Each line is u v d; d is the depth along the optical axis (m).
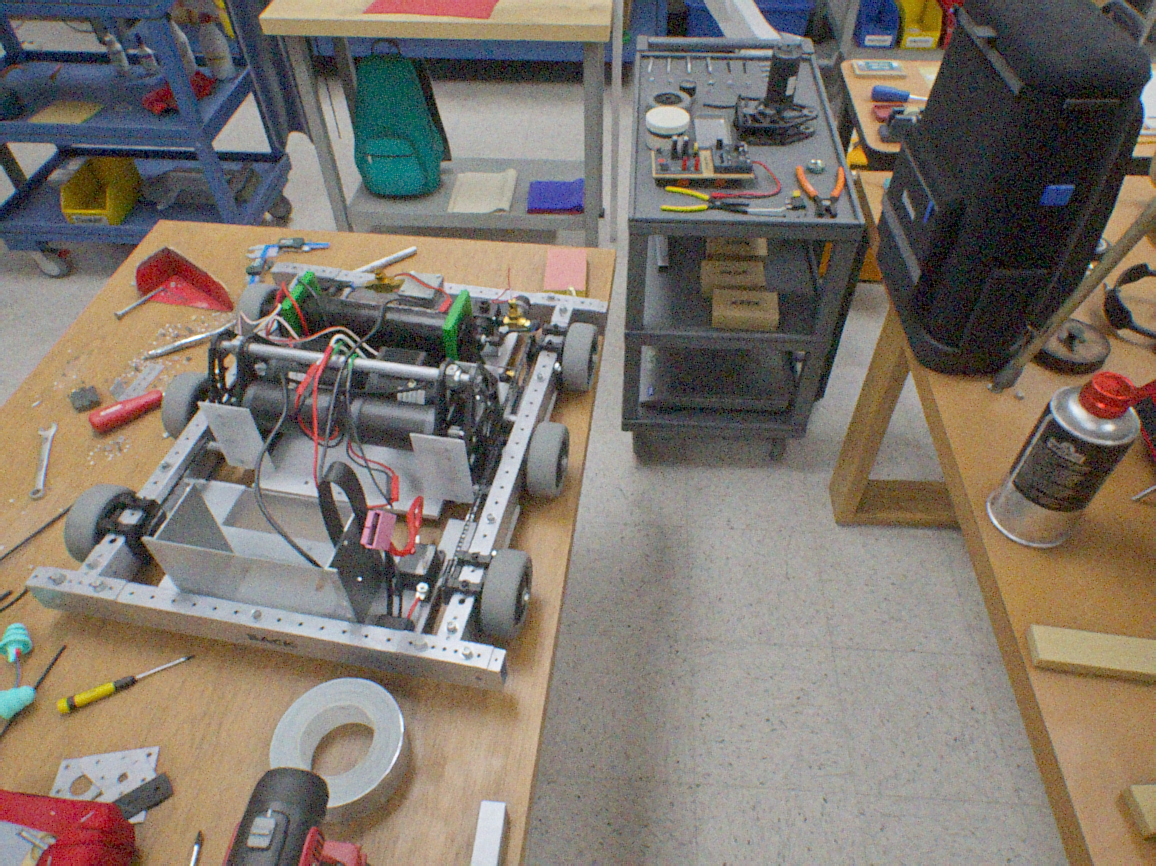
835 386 2.307
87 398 1.223
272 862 0.589
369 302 1.125
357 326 1.105
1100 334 1.288
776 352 2.084
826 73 3.007
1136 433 0.907
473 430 1.013
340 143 3.279
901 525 1.956
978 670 1.719
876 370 1.686
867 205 1.601
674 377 2.023
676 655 1.745
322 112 2.354
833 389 2.299
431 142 2.543
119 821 0.760
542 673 0.931
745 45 2.098
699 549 1.931
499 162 2.776
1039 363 1.275
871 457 1.783
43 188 2.669
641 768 1.583
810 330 1.776
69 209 2.498
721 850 1.483
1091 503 1.088
